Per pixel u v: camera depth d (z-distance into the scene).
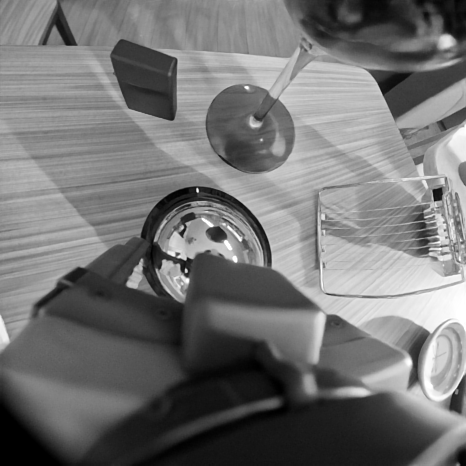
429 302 0.161
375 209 0.193
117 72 0.053
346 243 0.151
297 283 0.104
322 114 0.210
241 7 1.089
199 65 0.131
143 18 0.560
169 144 0.091
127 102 0.070
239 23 1.032
